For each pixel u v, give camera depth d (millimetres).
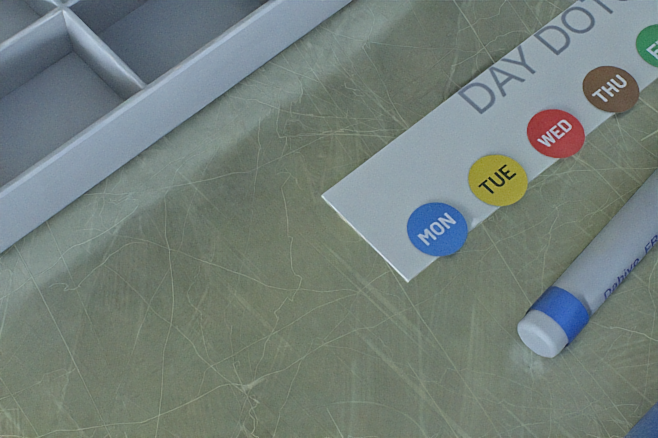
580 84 399
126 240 368
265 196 377
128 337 353
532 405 344
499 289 362
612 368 350
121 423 340
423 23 412
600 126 392
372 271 365
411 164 382
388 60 404
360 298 360
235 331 354
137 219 372
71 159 354
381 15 413
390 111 393
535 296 361
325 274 364
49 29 381
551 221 374
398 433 340
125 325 354
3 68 378
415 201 376
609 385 348
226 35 370
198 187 378
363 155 385
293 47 406
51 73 394
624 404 345
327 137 388
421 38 408
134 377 346
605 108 394
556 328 342
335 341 353
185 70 365
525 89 397
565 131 389
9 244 362
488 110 393
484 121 391
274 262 366
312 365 349
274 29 387
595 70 401
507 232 372
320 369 349
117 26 404
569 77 400
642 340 355
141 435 338
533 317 344
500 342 354
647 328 357
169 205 375
